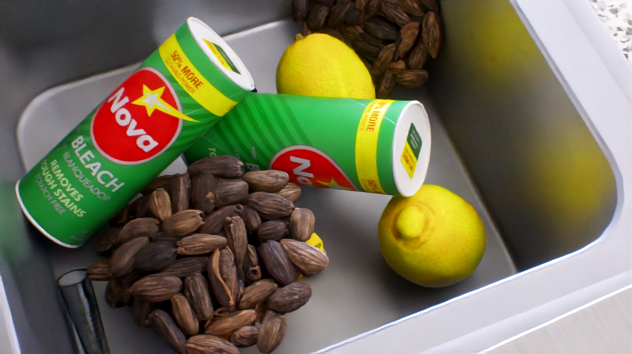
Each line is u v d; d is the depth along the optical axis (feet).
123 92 2.069
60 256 2.269
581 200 1.955
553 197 2.067
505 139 2.201
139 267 1.933
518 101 2.094
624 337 1.579
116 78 2.528
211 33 2.178
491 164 2.305
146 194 2.289
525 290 1.674
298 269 1.916
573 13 1.988
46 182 2.107
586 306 1.604
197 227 1.966
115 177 2.086
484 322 1.641
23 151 2.402
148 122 2.040
